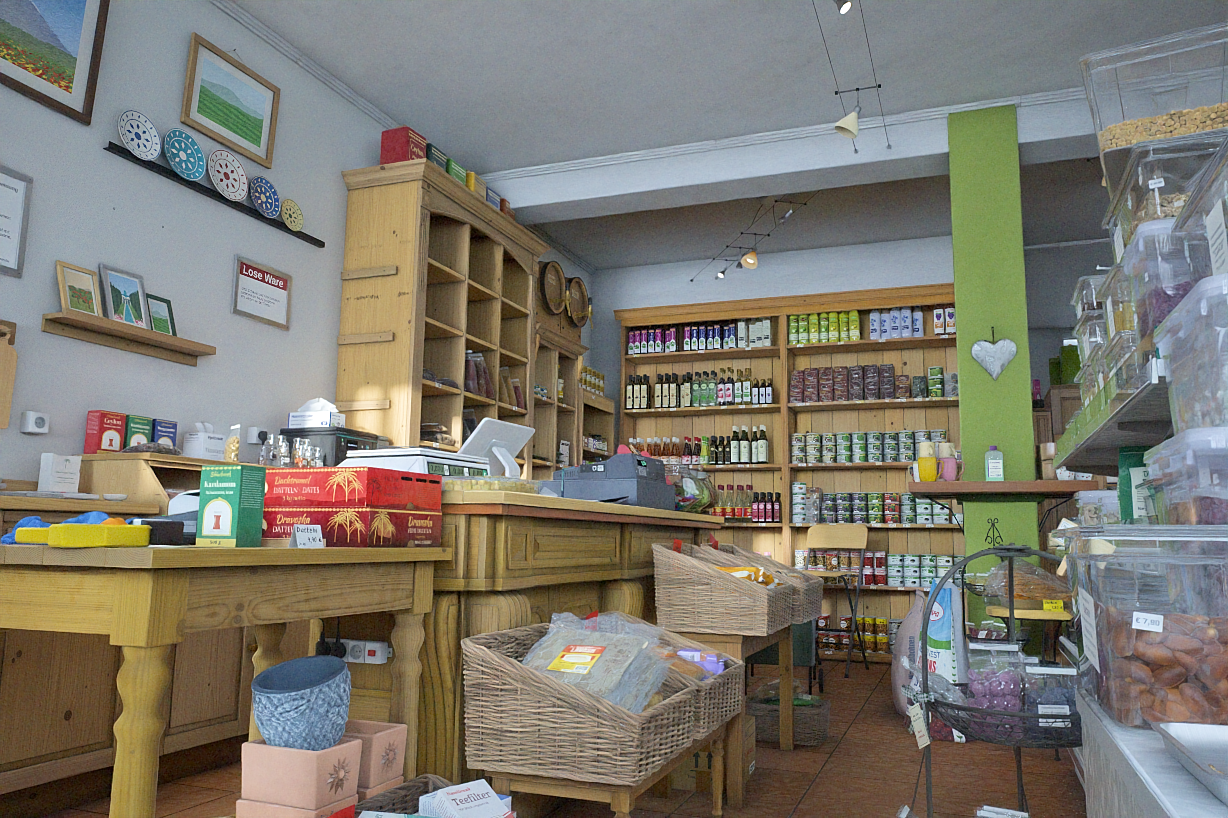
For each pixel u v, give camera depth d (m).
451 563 2.285
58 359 3.127
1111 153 1.915
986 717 1.428
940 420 6.546
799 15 3.946
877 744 3.718
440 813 1.767
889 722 4.181
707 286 7.332
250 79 3.998
